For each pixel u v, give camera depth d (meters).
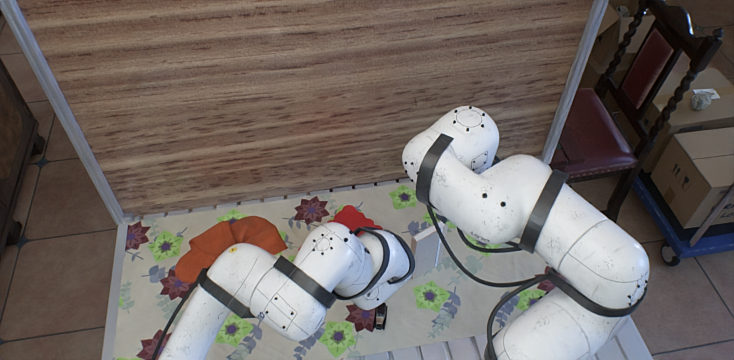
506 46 1.162
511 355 0.603
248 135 1.212
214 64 1.065
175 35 1.006
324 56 1.097
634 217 2.433
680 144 2.147
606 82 2.220
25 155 2.493
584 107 2.189
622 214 2.443
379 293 0.947
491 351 0.615
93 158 1.172
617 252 0.569
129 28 0.980
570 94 1.278
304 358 1.106
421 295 1.196
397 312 1.171
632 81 2.041
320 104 1.185
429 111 1.258
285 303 0.728
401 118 1.258
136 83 1.065
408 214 1.337
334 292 0.907
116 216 1.302
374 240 0.869
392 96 1.205
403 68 1.154
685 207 2.157
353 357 1.108
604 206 2.472
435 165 0.652
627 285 0.568
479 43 1.143
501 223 0.616
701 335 2.078
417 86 1.197
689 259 2.294
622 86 2.111
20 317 2.121
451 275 1.229
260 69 1.092
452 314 1.168
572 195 0.620
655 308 2.151
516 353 0.600
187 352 0.776
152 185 1.271
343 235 0.761
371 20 1.057
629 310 0.591
